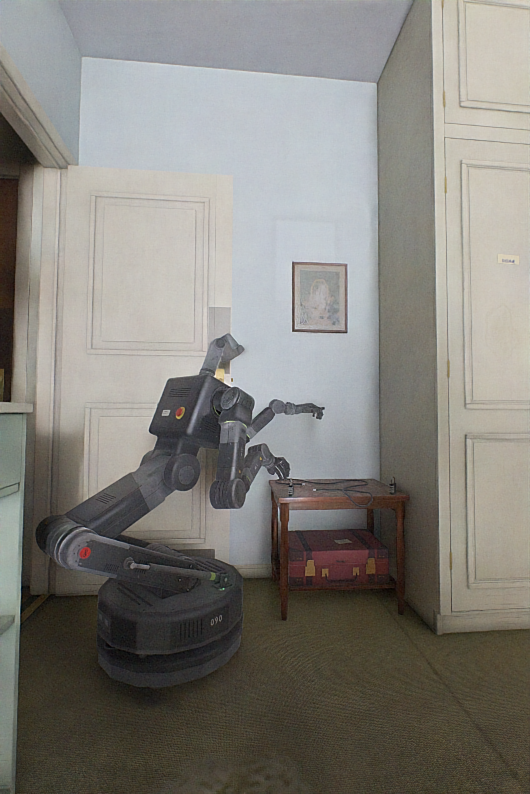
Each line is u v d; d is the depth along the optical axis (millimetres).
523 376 1579
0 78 1408
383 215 2122
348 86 2222
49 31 1716
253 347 2104
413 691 1218
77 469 1845
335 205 2184
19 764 957
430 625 1579
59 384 1893
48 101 1715
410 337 1785
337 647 1445
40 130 1670
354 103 2221
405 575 1811
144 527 1857
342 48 2026
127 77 2099
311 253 2158
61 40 1835
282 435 2099
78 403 1858
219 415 1425
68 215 1891
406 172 1841
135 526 1853
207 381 1404
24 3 1510
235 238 2120
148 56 2078
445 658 1383
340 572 1716
